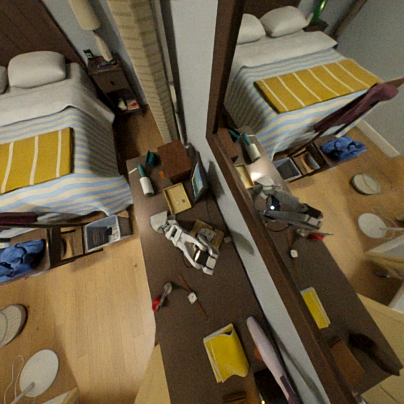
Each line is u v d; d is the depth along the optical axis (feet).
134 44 1.164
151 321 3.320
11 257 2.265
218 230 1.487
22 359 3.066
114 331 3.250
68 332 3.241
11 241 2.623
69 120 2.938
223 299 1.310
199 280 1.367
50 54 3.380
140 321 3.320
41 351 3.085
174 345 1.188
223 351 1.138
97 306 3.426
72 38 3.627
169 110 1.765
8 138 2.818
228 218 1.407
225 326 1.231
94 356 3.089
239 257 1.523
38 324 3.294
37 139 2.703
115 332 3.243
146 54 1.136
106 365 3.035
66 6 3.152
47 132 2.875
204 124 1.120
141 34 1.019
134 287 3.576
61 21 3.318
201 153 1.648
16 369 3.007
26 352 3.109
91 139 3.125
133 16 0.922
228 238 1.507
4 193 2.338
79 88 3.396
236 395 1.070
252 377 1.117
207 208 1.627
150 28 1.025
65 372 2.992
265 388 1.004
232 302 1.301
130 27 1.061
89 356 3.089
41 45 3.489
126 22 1.034
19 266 2.156
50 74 3.341
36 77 3.299
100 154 3.230
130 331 3.251
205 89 0.847
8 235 3.162
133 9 0.897
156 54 1.183
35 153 2.593
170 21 1.091
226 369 1.114
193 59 0.876
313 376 0.725
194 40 0.765
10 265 2.403
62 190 2.407
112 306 3.427
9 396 2.857
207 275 1.383
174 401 1.068
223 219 1.688
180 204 1.643
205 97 0.893
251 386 1.099
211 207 1.642
